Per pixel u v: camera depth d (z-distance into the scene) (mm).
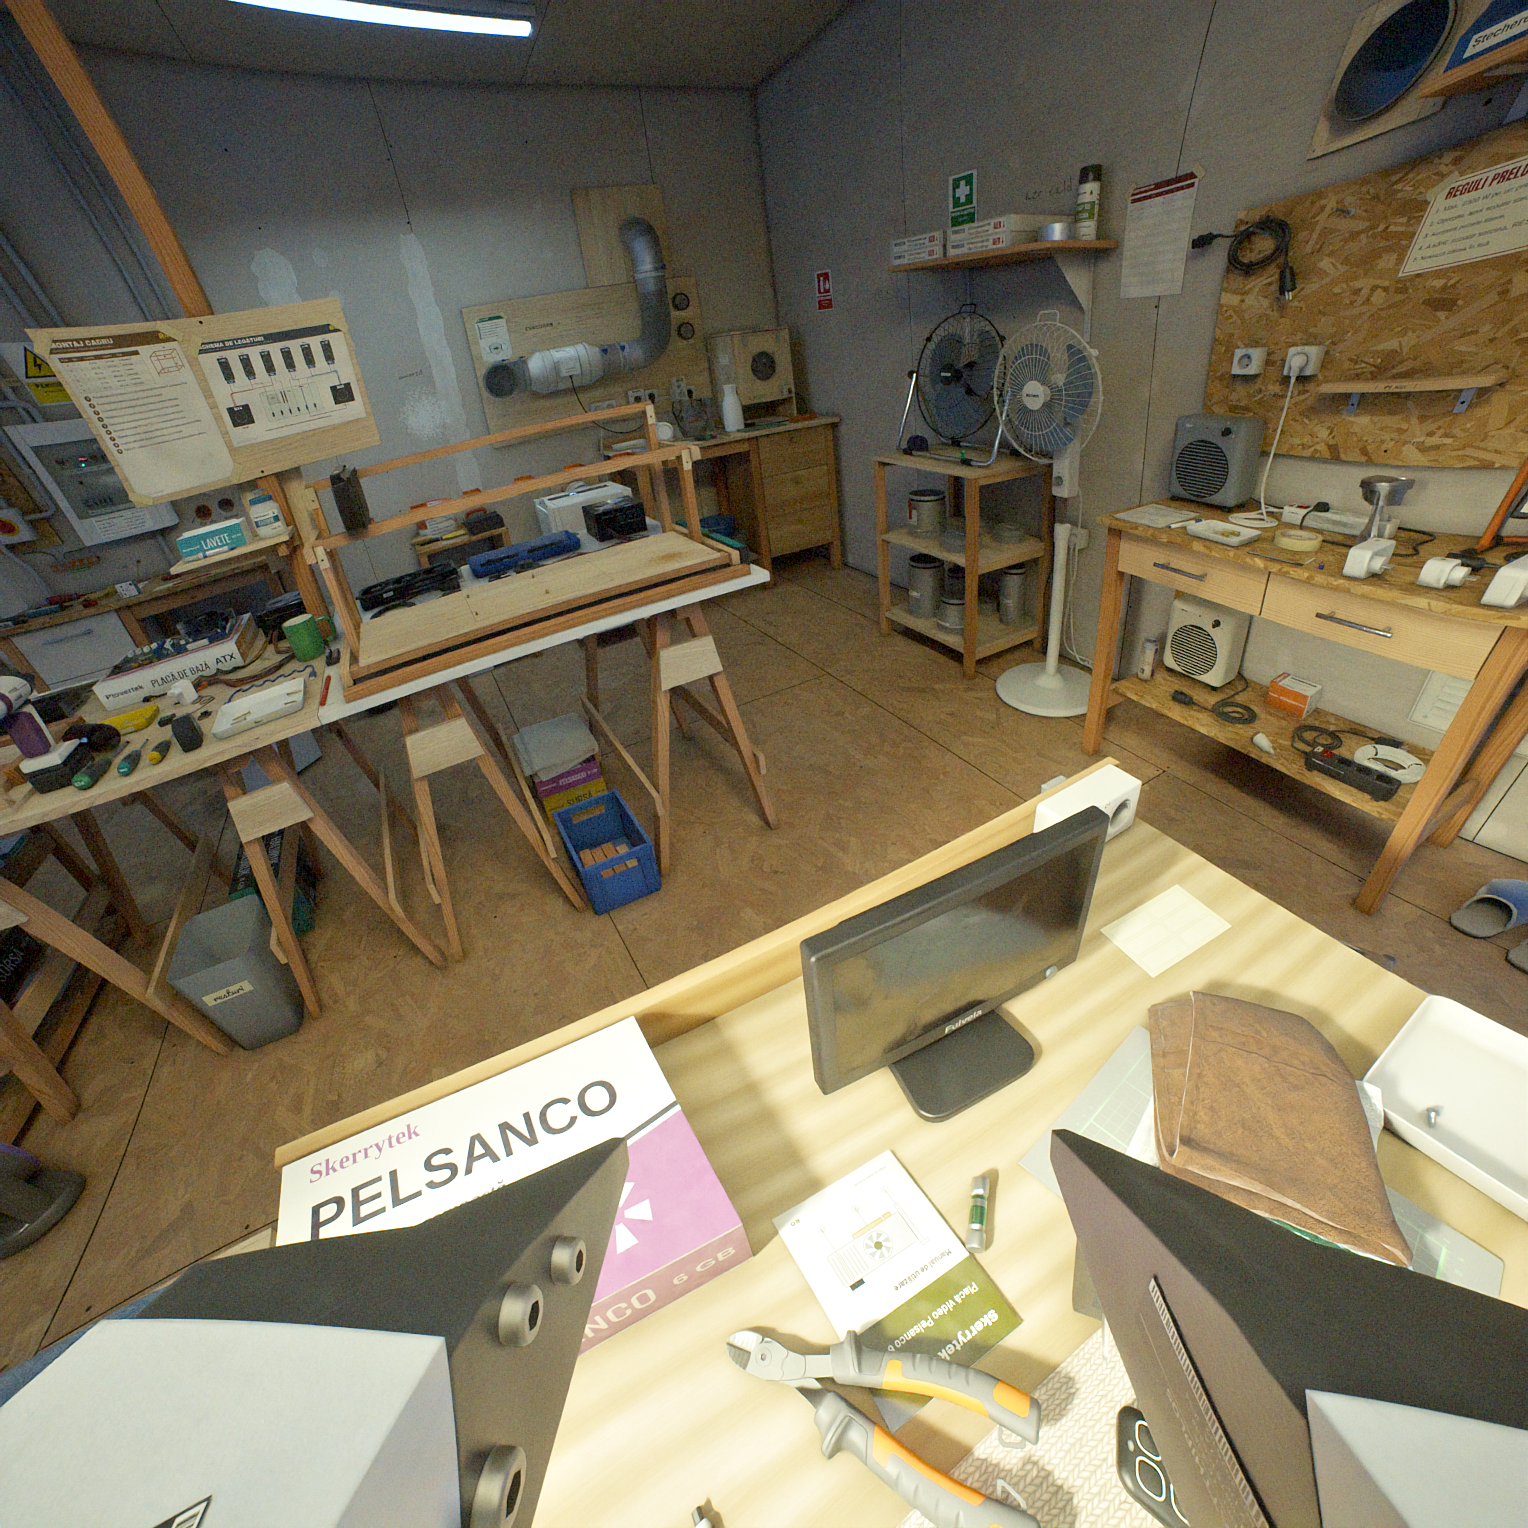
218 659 1538
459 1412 58
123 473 1258
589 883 1772
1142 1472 324
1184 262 1726
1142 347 1936
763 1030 620
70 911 2091
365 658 1327
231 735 1223
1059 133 1886
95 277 2253
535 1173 98
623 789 2334
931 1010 503
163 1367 55
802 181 2992
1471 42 1129
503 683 3193
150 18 2021
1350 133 1370
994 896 466
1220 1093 449
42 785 1118
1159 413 1976
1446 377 1328
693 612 1581
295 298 2603
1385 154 1347
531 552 1988
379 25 2118
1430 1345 54
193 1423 51
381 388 2919
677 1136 472
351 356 1367
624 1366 398
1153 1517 318
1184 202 1670
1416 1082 475
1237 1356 56
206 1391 53
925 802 2079
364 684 1287
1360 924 1442
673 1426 370
